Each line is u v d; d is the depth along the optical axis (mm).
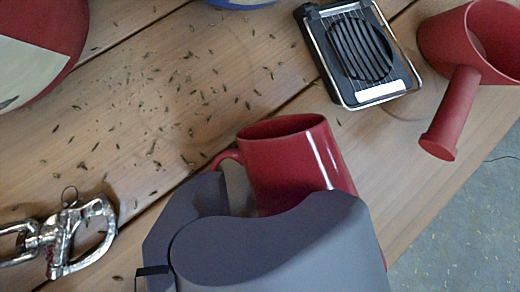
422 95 252
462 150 231
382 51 243
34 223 197
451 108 205
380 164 227
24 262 197
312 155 162
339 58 245
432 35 257
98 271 195
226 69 264
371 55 243
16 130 238
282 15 289
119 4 294
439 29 250
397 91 229
